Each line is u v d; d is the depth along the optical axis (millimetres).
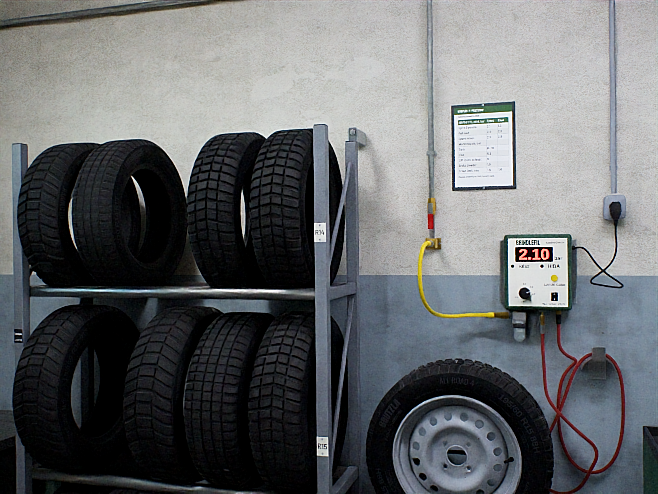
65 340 2467
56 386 2404
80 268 2536
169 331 2388
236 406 2220
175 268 2770
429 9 2605
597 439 2490
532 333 2551
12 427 2876
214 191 2241
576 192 2504
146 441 2294
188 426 2242
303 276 2250
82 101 3092
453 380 2237
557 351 2527
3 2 3210
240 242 2272
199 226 2246
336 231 2368
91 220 2363
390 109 2696
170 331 2381
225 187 2227
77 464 2517
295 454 2165
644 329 2443
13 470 3213
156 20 2984
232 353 2272
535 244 2454
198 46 2928
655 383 2434
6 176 3212
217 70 2904
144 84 3003
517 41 2559
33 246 2449
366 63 2722
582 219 2499
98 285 2646
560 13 2515
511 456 2245
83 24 3088
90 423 2865
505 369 2579
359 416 2587
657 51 2425
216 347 2304
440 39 2639
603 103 2476
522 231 2558
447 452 2470
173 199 2792
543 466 2163
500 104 2572
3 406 3226
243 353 2291
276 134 2338
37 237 2432
